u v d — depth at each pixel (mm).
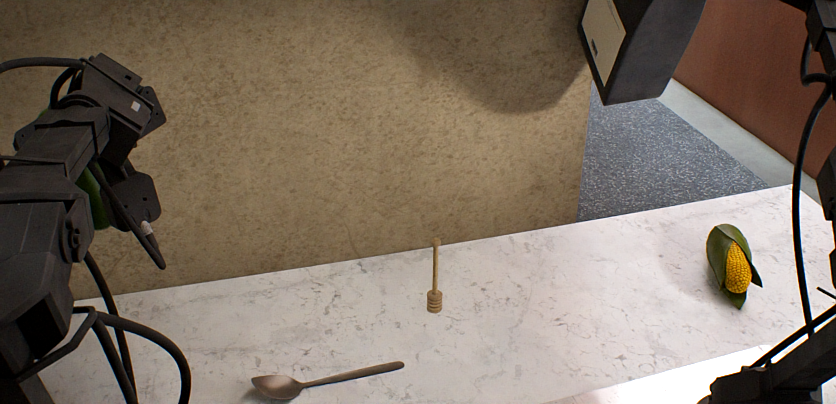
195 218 1161
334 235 1245
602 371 978
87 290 1162
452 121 1213
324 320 1064
